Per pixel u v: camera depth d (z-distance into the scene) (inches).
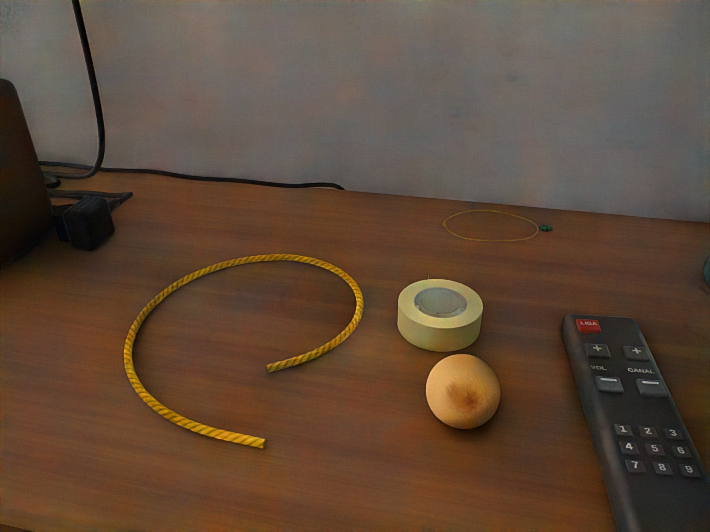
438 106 20.91
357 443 12.21
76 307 16.38
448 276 17.56
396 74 20.65
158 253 18.85
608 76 19.15
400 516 10.76
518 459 11.83
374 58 20.53
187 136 23.81
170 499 11.10
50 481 11.46
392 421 12.72
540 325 15.52
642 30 18.24
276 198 22.23
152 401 12.99
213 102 22.77
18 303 16.56
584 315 14.68
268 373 14.04
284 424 12.67
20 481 11.46
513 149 21.11
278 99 22.11
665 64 18.59
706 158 19.79
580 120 20.07
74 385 13.74
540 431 12.44
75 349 14.84
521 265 18.05
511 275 17.58
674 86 18.86
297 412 12.96
